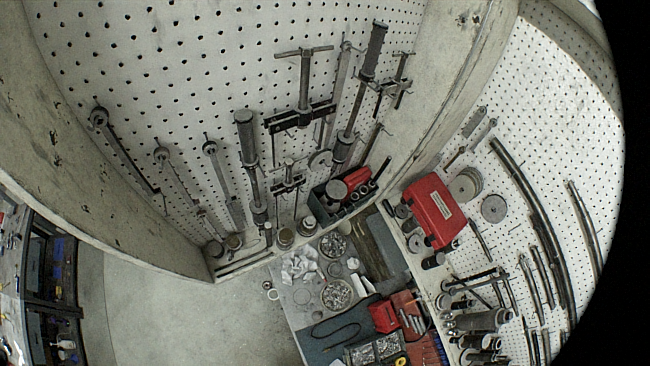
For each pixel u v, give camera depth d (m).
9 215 0.782
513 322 0.200
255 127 0.370
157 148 0.275
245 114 0.311
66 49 0.128
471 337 0.300
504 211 0.349
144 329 1.185
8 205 1.526
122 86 0.200
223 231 0.633
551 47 0.139
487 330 0.276
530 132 0.265
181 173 0.358
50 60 0.120
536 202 0.233
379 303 0.740
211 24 0.209
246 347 1.228
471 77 0.328
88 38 0.139
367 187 0.709
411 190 0.603
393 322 0.646
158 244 0.326
